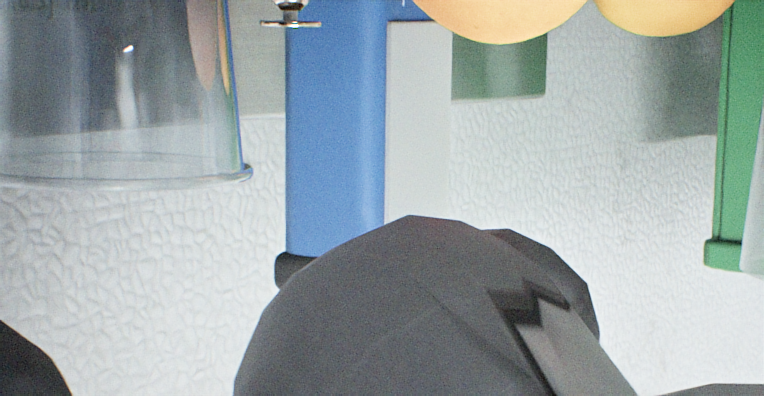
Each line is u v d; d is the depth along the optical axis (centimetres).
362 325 7.0
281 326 7.3
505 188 86.1
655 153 100.1
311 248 59.2
